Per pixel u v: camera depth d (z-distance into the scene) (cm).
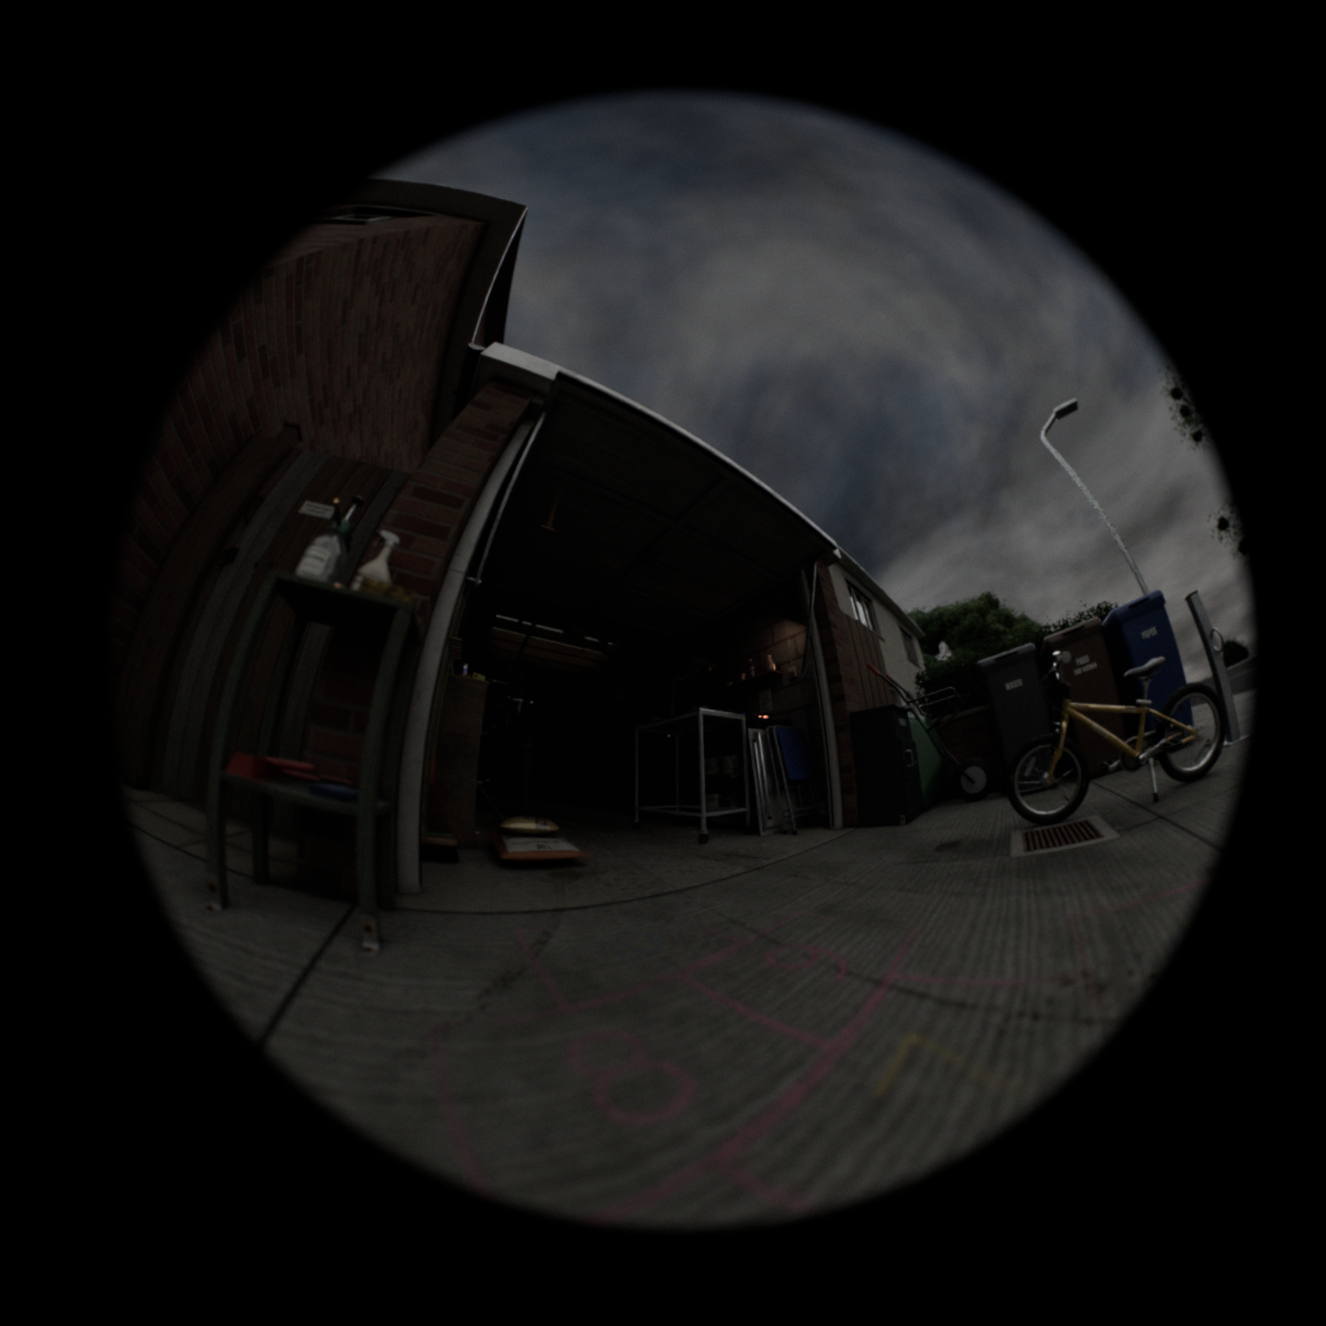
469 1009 25.8
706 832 191.9
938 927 43.4
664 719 252.2
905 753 178.1
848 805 195.0
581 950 53.4
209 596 44.2
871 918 58.2
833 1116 9.8
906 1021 21.2
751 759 224.7
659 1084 18.0
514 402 122.5
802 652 276.8
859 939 49.7
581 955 51.1
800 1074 17.5
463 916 58.0
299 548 77.8
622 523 217.1
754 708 310.2
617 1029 28.6
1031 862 51.3
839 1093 12.9
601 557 251.4
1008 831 85.1
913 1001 24.8
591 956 51.2
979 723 203.9
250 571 60.1
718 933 64.0
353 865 47.6
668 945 58.5
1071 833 52.5
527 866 117.0
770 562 259.2
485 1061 16.5
